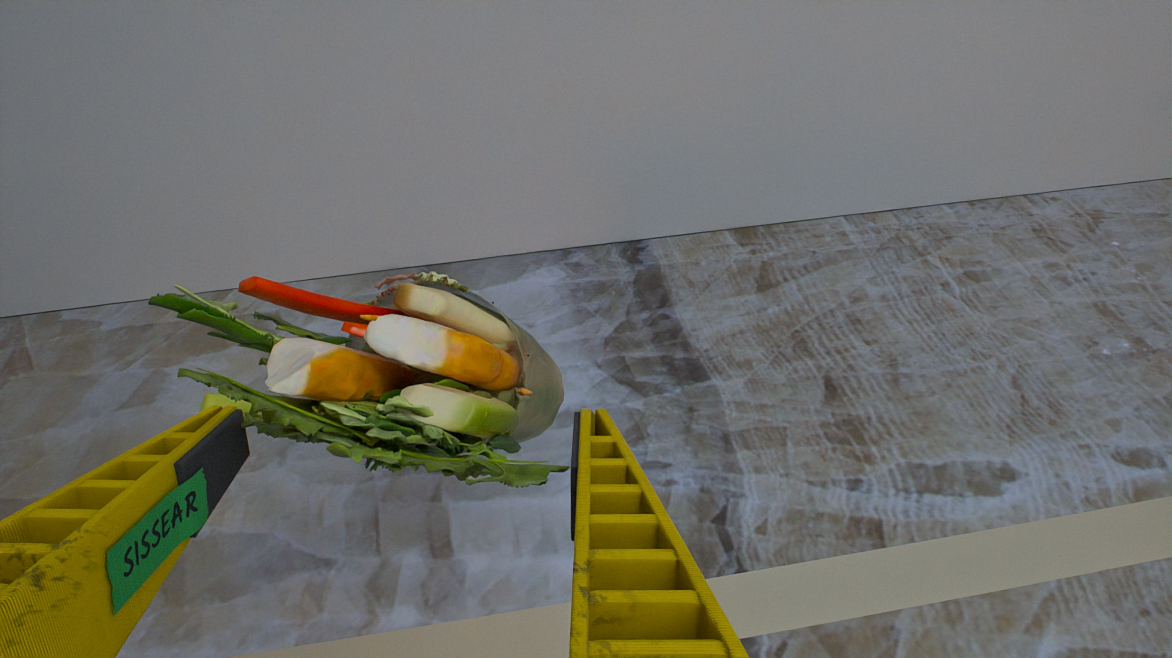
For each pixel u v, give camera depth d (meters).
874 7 0.450
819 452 0.424
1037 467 0.415
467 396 0.140
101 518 0.093
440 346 0.146
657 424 0.439
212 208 0.475
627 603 0.080
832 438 0.430
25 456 0.431
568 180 0.503
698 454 0.425
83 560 0.090
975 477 0.411
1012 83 0.503
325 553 0.388
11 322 0.504
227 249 0.498
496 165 0.486
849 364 0.467
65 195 0.452
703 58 0.457
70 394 0.461
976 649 0.350
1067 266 0.522
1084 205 0.567
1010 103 0.514
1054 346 0.473
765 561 0.381
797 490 0.408
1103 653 0.347
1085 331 0.481
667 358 0.473
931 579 0.373
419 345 0.145
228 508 0.406
